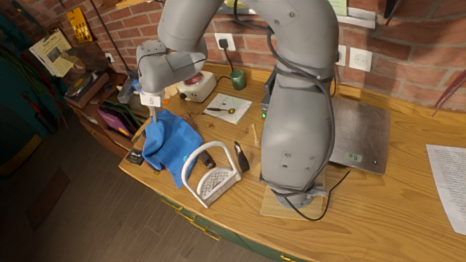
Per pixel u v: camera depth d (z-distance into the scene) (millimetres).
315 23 204
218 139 849
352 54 671
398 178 555
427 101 599
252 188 690
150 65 466
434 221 444
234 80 956
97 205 1867
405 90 630
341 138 692
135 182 1948
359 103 760
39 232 1776
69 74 2565
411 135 626
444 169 515
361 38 606
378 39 568
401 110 687
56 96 3070
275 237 572
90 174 2157
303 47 239
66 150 2576
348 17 557
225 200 686
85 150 2444
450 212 447
